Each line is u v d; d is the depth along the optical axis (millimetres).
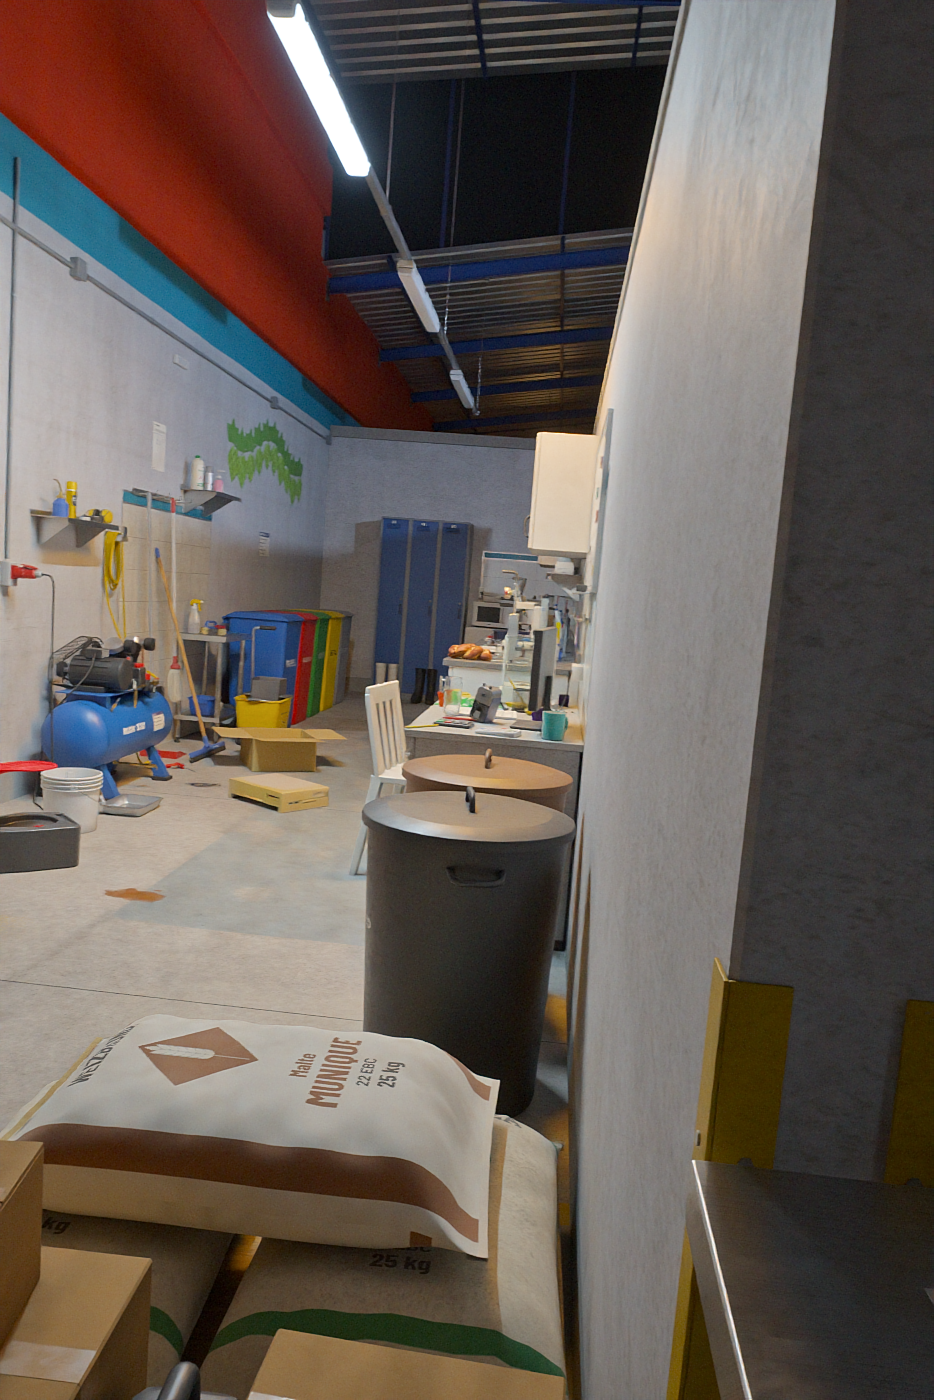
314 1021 2860
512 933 2292
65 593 5544
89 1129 1417
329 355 10918
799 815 634
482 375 15959
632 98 9915
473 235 10182
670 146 1837
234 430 8069
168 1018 1730
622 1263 1088
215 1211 1375
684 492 1137
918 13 580
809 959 643
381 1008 2373
